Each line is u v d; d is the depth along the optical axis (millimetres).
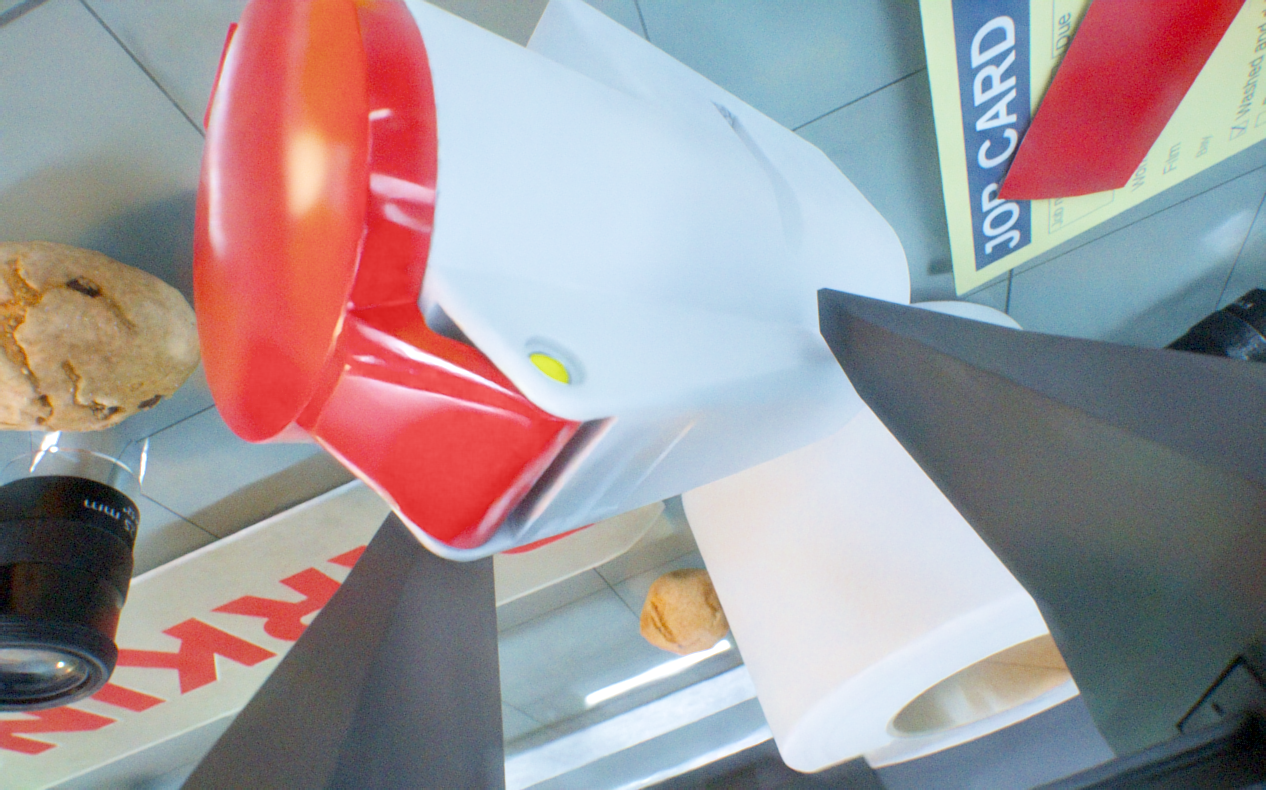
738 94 189
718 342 109
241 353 95
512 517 102
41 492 179
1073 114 206
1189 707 81
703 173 116
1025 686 268
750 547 240
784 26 179
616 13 167
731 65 183
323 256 79
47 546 171
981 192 221
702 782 355
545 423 79
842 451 223
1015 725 313
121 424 216
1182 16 191
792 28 180
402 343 78
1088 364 82
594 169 97
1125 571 81
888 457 215
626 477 105
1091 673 98
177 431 223
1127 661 89
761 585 234
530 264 91
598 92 108
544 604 363
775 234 127
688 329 107
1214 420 68
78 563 172
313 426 84
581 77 109
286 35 87
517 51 99
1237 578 67
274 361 88
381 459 85
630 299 103
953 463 106
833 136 206
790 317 131
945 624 186
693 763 600
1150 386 76
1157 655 83
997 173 217
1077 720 306
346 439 83
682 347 101
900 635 191
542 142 92
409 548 96
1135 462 72
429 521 89
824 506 220
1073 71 195
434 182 80
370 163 75
